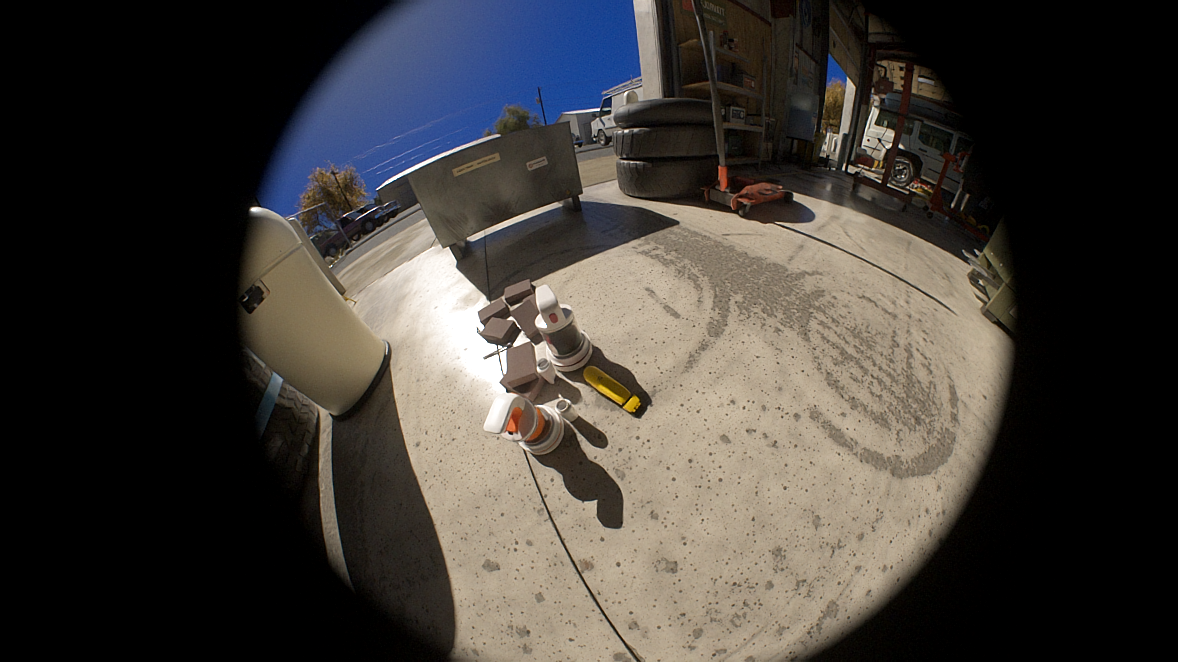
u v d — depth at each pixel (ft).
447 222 3.139
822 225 3.204
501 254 3.411
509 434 0.983
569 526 0.899
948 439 0.601
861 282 1.996
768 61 5.562
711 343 1.701
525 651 0.348
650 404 1.407
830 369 1.344
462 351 1.909
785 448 1.048
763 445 1.095
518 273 2.842
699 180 4.095
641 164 4.015
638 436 1.261
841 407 1.121
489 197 3.349
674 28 3.461
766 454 1.053
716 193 3.687
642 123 3.565
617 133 3.988
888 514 0.539
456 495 0.979
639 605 0.577
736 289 2.131
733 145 6.448
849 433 0.983
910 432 0.801
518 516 0.928
